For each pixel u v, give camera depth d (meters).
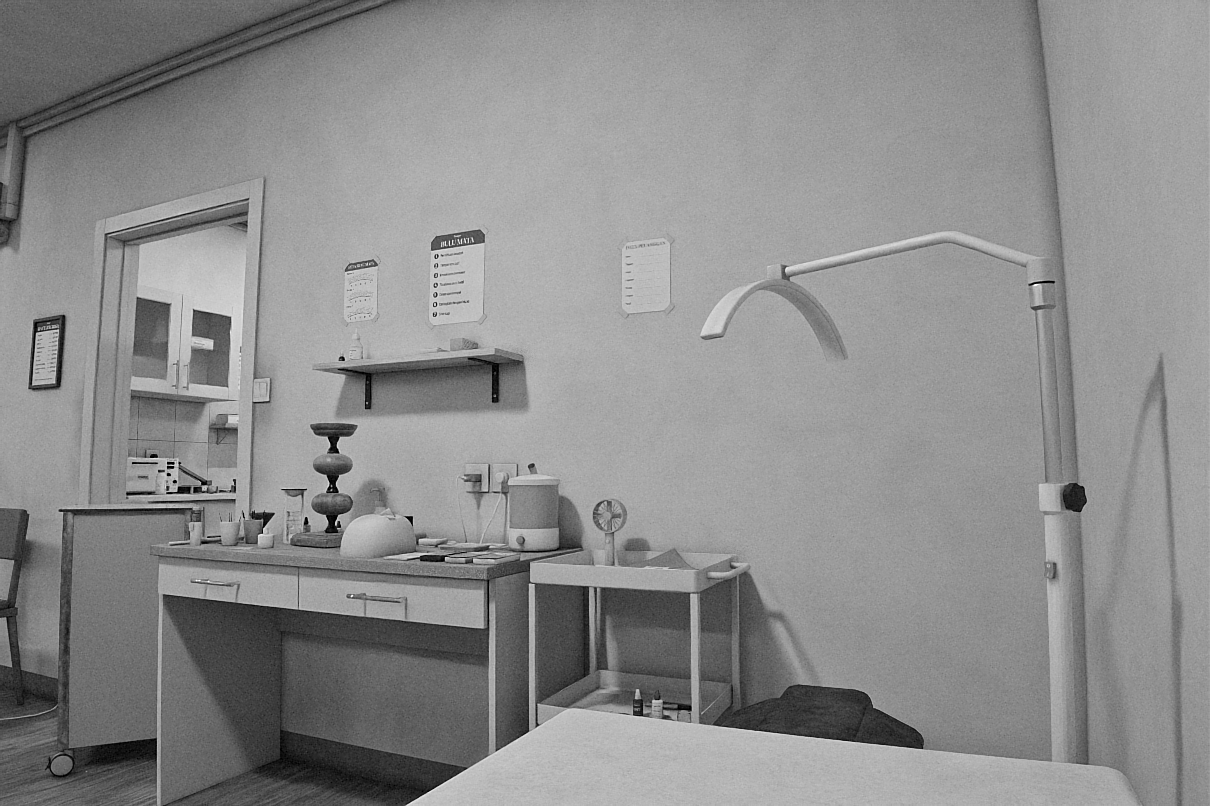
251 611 2.520
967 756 0.848
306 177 2.774
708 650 2.007
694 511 2.057
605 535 2.029
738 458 2.020
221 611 2.412
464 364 2.367
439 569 1.779
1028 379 1.749
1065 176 1.624
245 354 2.807
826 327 1.389
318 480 2.618
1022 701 1.693
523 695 1.841
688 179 2.148
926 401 1.839
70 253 3.377
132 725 2.469
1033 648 1.695
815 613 1.903
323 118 2.766
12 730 2.763
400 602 1.786
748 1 2.119
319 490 2.612
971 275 1.820
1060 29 1.531
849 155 1.966
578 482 2.207
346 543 1.945
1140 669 1.152
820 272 1.973
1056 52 1.603
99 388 3.204
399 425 2.492
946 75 1.881
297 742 2.563
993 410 1.775
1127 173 1.099
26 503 3.360
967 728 1.735
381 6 2.700
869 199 1.936
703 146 2.137
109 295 3.261
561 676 2.023
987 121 1.832
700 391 2.079
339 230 2.680
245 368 2.800
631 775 0.819
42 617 3.240
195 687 2.306
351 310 2.621
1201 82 0.761
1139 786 1.156
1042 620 1.692
